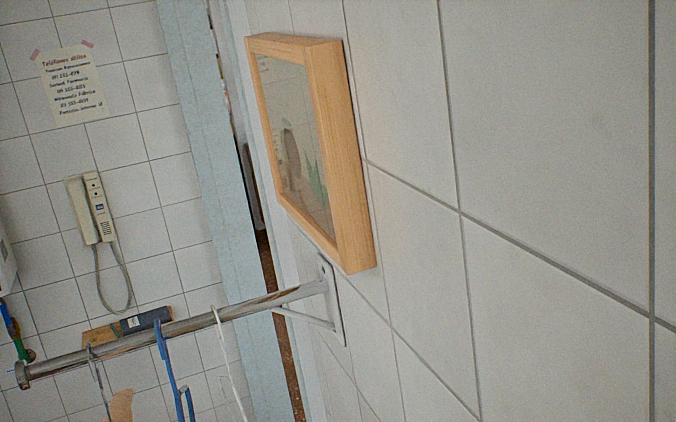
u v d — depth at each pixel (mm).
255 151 976
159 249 2115
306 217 666
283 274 1035
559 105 277
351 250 556
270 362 2269
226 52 4999
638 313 264
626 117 242
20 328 2035
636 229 252
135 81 1956
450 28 347
